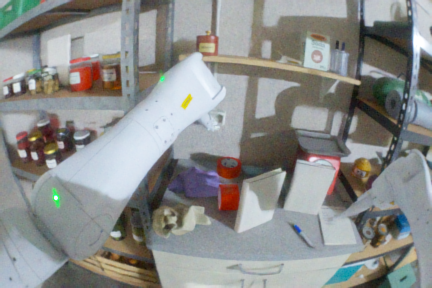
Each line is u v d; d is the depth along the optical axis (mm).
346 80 679
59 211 179
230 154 1068
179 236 660
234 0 744
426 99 591
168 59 861
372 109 664
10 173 781
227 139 1034
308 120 945
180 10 784
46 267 135
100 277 1176
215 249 620
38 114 1022
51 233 179
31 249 124
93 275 1174
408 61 396
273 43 811
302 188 723
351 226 662
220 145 1052
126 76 509
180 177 917
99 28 833
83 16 775
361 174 824
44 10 416
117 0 684
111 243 917
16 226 125
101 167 224
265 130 993
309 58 727
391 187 309
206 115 549
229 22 792
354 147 974
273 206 704
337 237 624
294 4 715
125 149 250
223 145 1050
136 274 1033
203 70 358
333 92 867
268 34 796
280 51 823
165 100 306
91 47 879
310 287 770
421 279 125
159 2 745
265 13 755
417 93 594
